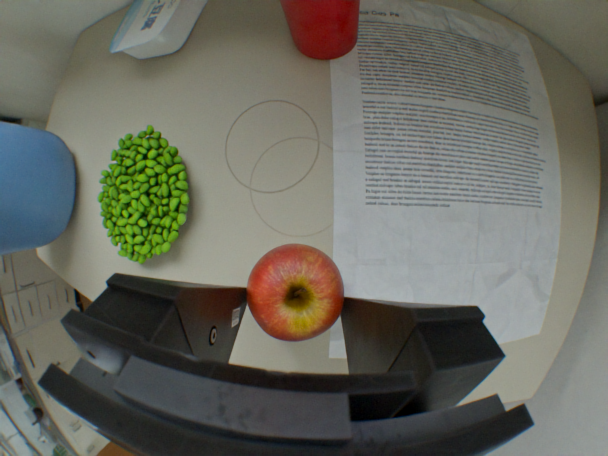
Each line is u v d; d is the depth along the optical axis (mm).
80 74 196
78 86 198
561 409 103
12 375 548
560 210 130
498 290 149
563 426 82
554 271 136
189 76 171
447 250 154
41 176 137
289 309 115
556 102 116
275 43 157
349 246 165
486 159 141
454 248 153
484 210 146
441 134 146
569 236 129
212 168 175
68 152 180
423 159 151
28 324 784
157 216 172
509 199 141
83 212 208
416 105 147
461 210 149
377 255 163
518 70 122
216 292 81
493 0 105
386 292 164
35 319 856
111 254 204
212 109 171
